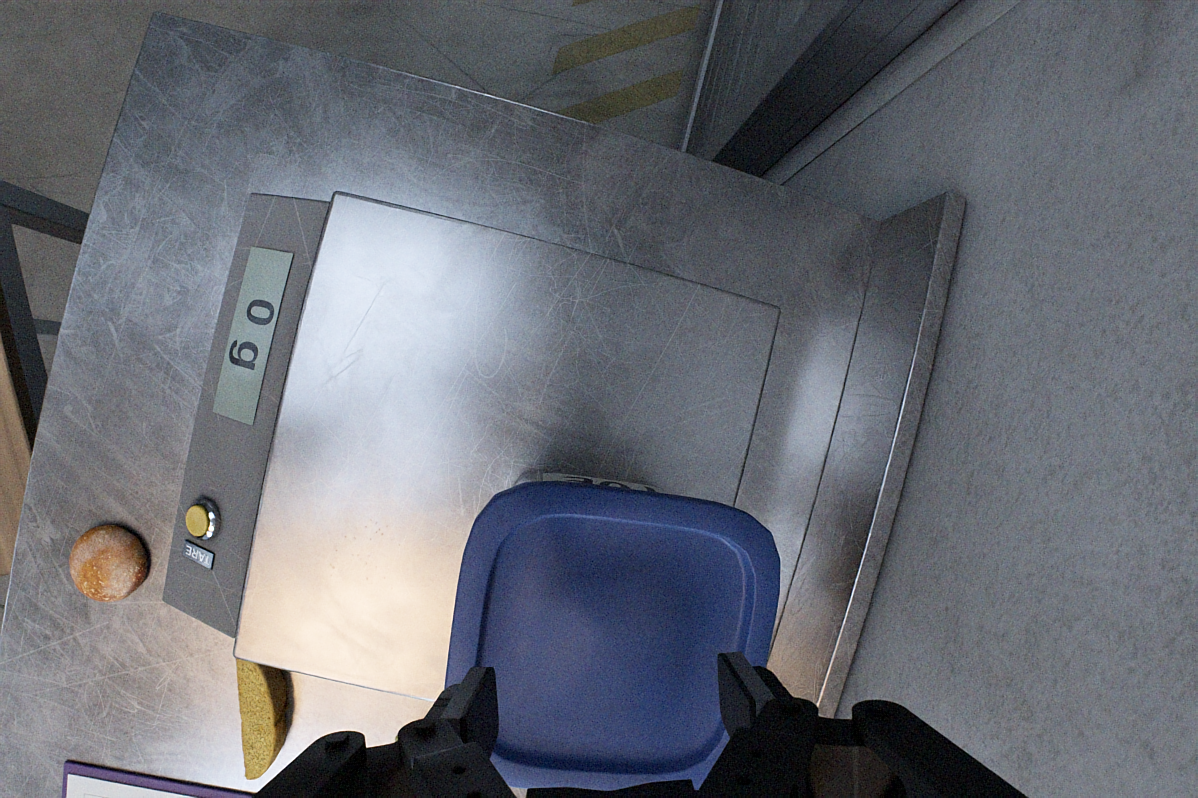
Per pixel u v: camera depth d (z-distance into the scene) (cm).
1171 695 18.2
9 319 43.9
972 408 32.2
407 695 34.7
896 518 36.6
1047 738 22.2
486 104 40.3
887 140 49.2
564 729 22.8
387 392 34.0
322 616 33.9
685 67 132.6
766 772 8.4
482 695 14.2
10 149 114.7
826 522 41.6
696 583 23.2
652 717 23.2
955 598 29.7
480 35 126.7
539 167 40.9
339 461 33.7
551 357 35.0
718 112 100.1
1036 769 22.3
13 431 43.0
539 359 35.0
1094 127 27.3
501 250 34.5
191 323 38.3
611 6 130.0
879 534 36.3
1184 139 22.3
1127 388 22.9
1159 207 23.0
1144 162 24.1
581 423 35.4
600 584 22.6
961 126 38.8
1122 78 26.0
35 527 37.3
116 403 37.8
